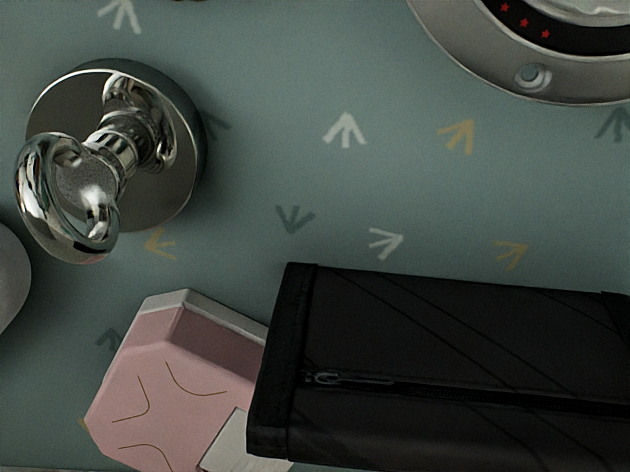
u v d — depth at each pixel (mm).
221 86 242
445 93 237
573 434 196
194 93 244
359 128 245
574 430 198
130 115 234
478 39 167
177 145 238
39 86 248
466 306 249
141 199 248
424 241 263
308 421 194
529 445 191
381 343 227
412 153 248
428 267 268
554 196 251
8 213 273
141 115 234
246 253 272
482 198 253
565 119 238
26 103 251
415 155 248
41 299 290
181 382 257
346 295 251
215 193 261
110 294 286
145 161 241
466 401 206
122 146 233
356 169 252
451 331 234
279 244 269
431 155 247
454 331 234
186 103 240
